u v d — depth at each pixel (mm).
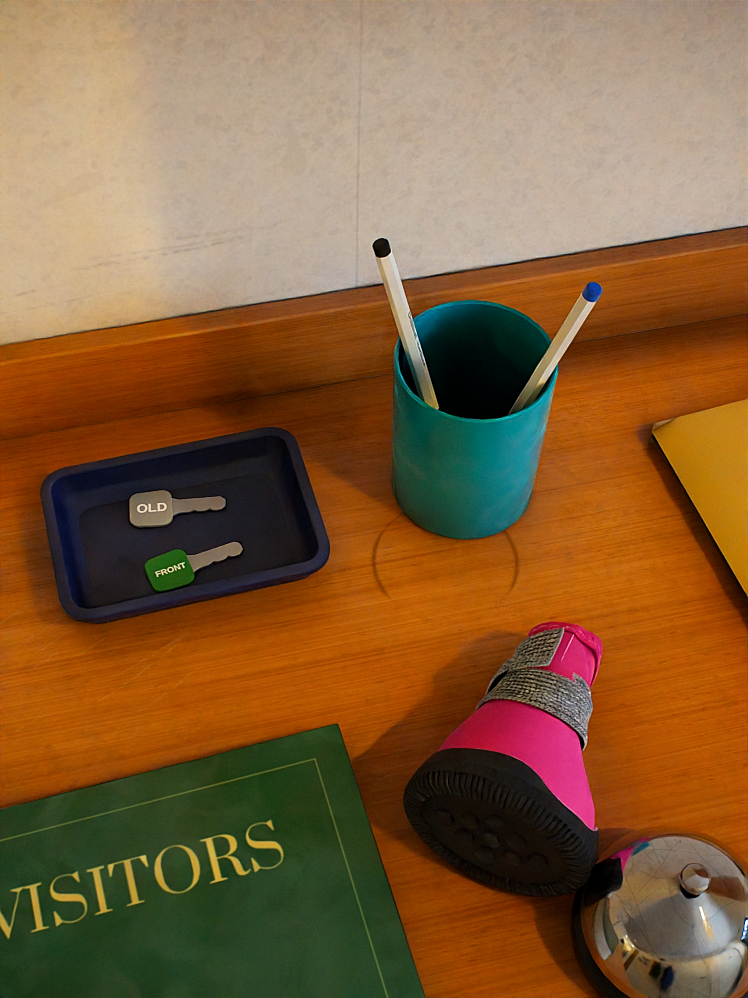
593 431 813
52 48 634
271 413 816
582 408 823
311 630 732
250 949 617
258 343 788
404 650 727
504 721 641
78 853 641
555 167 760
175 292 766
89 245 727
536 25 686
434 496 741
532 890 638
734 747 698
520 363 751
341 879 636
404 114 709
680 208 807
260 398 823
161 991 606
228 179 715
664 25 704
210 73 664
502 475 725
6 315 750
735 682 719
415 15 665
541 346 726
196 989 607
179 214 725
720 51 725
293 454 771
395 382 710
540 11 680
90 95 658
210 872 637
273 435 780
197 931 621
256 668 719
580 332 845
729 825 674
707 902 597
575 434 812
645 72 724
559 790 618
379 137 716
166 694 709
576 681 672
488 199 767
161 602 715
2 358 756
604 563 760
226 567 749
